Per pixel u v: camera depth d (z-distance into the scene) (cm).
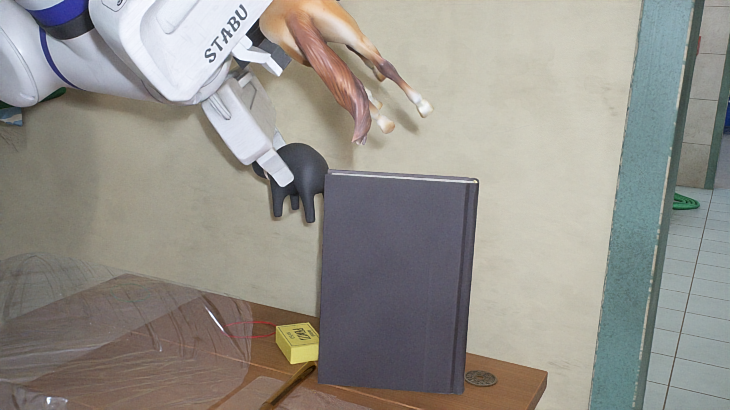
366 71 95.3
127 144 113.9
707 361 223.9
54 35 59.6
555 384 93.3
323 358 81.0
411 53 92.4
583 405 92.3
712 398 202.3
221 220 109.5
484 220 92.8
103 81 63.0
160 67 45.9
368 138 97.1
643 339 87.1
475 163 91.8
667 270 302.4
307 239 104.0
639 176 83.5
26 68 66.5
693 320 253.7
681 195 424.1
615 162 85.0
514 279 92.7
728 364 222.7
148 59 45.1
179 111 108.6
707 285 287.7
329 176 76.2
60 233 123.4
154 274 116.9
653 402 198.5
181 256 113.9
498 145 90.2
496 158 90.6
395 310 79.0
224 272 111.2
